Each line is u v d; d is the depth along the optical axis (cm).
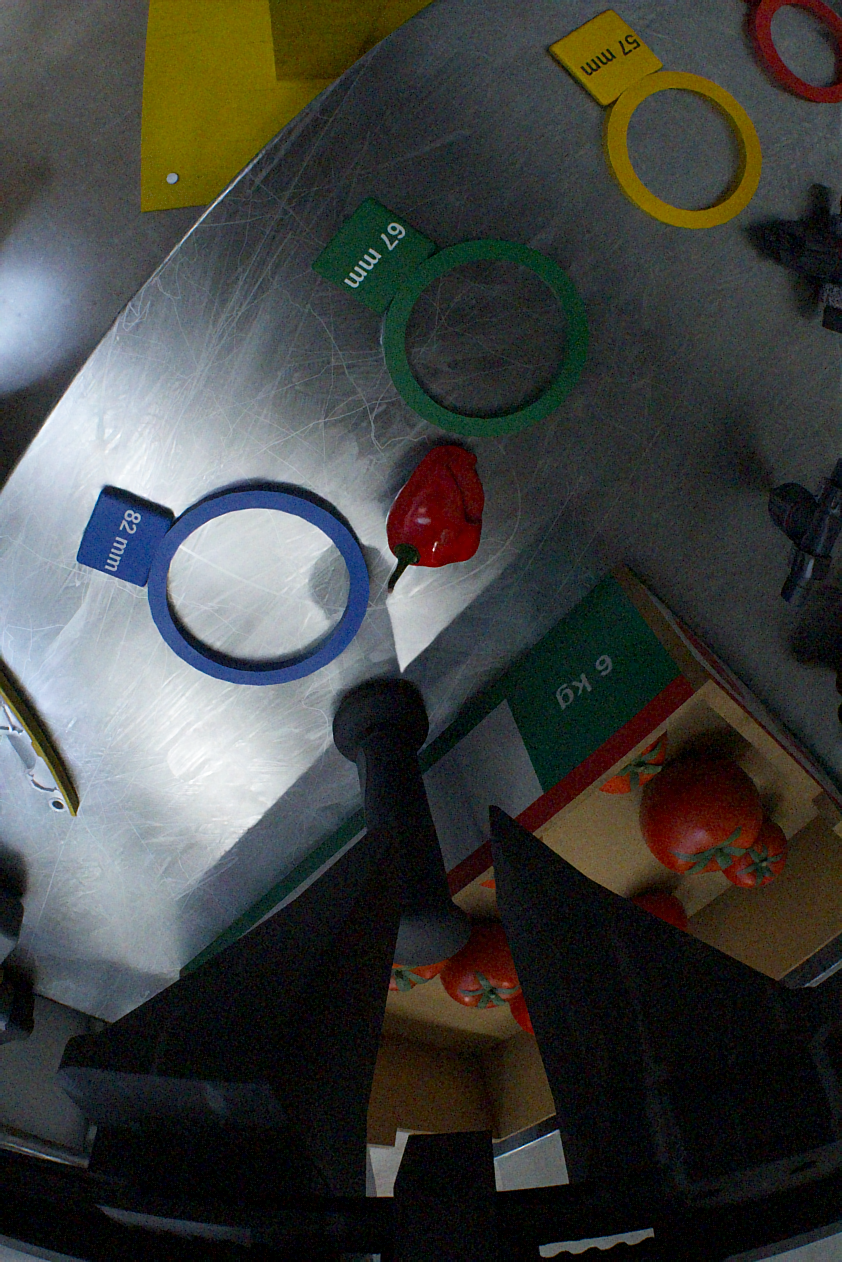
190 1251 7.2
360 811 42.1
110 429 28.3
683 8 21.1
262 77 84.8
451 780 37.5
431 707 39.1
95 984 48.9
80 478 29.1
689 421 32.5
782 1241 6.2
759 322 30.1
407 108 23.1
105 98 81.9
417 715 37.5
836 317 28.5
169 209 95.2
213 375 27.9
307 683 37.0
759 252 28.2
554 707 34.6
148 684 35.4
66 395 27.0
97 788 38.4
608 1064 6.9
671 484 34.2
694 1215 6.6
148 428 28.6
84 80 79.0
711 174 25.9
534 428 31.6
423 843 30.5
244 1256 6.9
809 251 26.0
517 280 27.8
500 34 21.6
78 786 38.1
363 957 11.3
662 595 37.7
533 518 34.1
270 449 30.2
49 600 31.9
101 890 43.1
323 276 26.1
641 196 25.8
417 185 25.0
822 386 32.4
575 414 31.5
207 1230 6.6
